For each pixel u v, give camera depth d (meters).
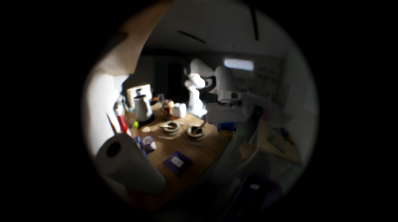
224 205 0.263
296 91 0.590
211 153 0.348
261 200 0.197
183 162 0.269
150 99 0.893
